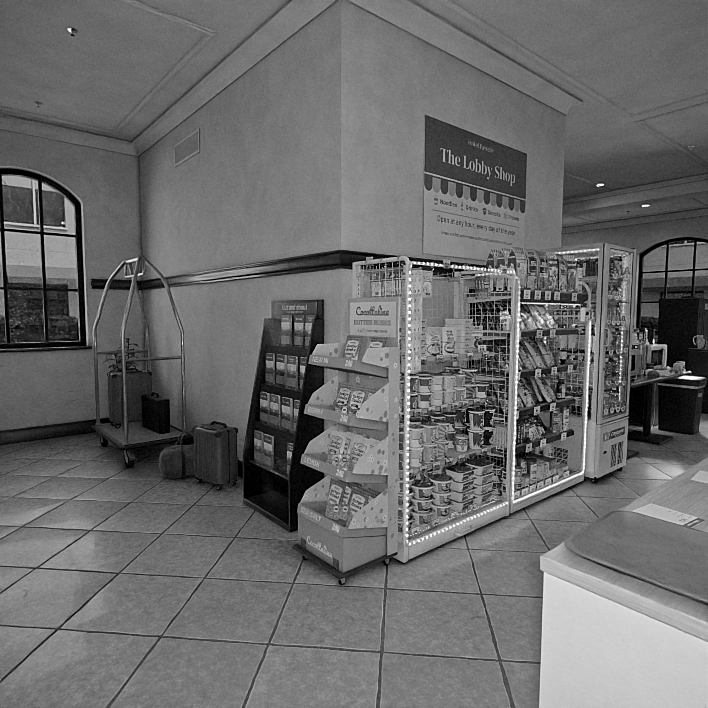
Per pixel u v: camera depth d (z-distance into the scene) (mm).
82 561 2619
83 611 2180
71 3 3022
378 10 2927
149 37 3391
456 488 2998
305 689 1732
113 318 5524
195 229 4470
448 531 2807
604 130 5076
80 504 3397
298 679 1779
